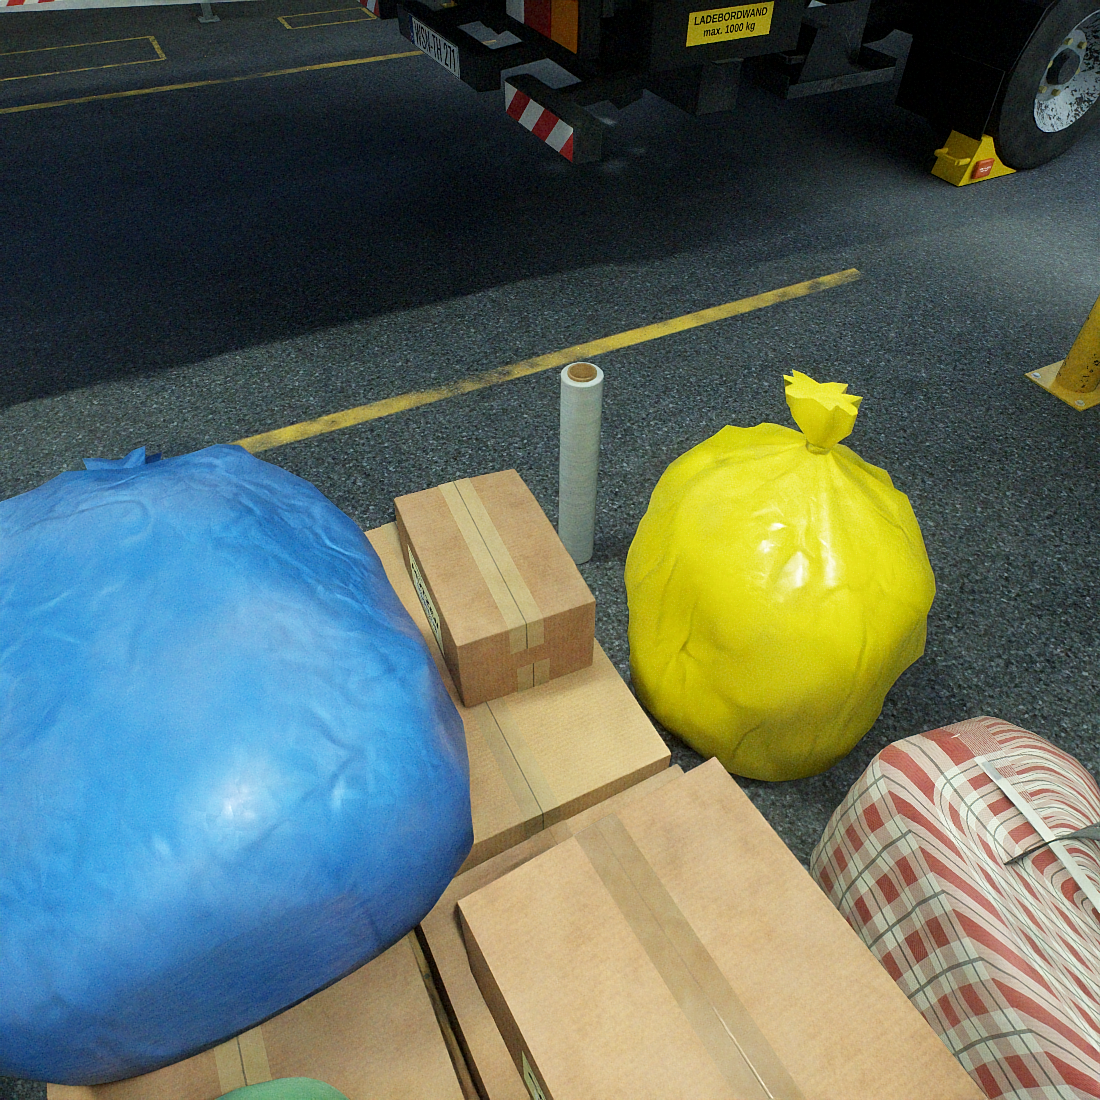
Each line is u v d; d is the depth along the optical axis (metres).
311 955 0.752
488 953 0.730
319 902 0.695
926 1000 1.039
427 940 0.927
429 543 1.152
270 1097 0.512
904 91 3.482
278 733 0.679
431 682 0.805
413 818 0.728
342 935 0.758
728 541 1.233
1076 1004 0.852
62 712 0.678
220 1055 0.847
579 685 1.167
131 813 0.634
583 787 1.057
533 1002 0.702
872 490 1.239
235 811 0.636
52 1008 0.620
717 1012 0.697
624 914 0.753
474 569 1.119
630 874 0.779
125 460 1.182
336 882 0.696
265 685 0.699
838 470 1.209
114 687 0.692
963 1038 0.977
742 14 2.424
